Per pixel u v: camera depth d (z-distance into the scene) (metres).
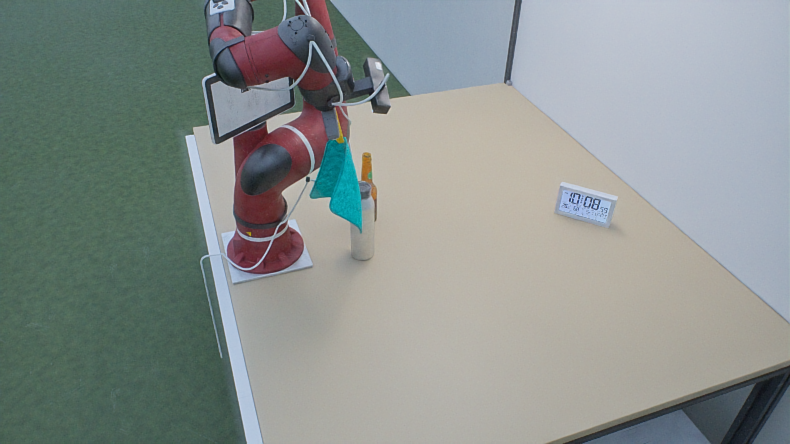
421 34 3.756
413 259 1.719
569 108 2.267
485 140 2.250
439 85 3.647
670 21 1.737
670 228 1.858
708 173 1.713
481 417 1.318
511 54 2.559
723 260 1.721
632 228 1.854
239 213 1.572
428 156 2.153
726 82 1.600
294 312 1.549
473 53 3.161
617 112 2.022
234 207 1.587
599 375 1.414
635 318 1.559
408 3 3.858
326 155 1.407
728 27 1.562
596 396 1.368
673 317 1.565
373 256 1.725
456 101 2.492
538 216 1.891
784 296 1.558
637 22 1.859
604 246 1.784
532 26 2.393
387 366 1.421
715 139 1.668
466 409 1.333
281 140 1.460
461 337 1.496
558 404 1.349
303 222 1.840
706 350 1.481
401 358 1.440
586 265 1.716
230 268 1.658
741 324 1.551
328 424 1.296
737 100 1.579
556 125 2.352
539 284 1.650
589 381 1.400
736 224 1.656
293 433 1.277
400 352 1.454
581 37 2.123
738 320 1.562
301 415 1.312
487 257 1.733
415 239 1.789
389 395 1.357
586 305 1.592
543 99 2.417
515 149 2.204
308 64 1.080
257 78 1.089
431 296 1.605
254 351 1.447
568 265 1.714
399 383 1.384
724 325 1.547
